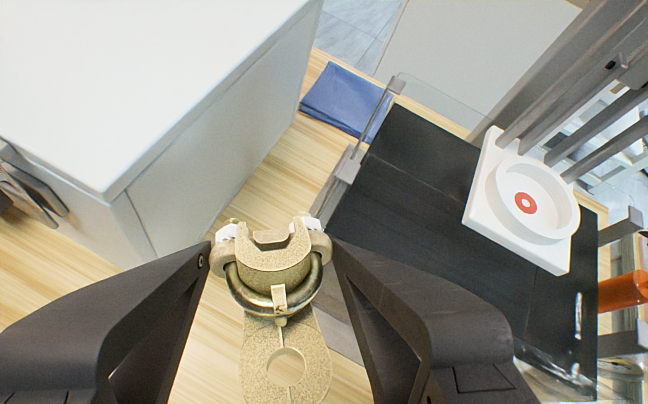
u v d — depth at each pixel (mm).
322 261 143
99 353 63
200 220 408
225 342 400
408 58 1177
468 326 74
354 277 120
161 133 241
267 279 119
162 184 277
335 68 656
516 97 366
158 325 108
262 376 122
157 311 89
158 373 97
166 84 262
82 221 300
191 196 345
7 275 378
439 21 1045
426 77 1200
